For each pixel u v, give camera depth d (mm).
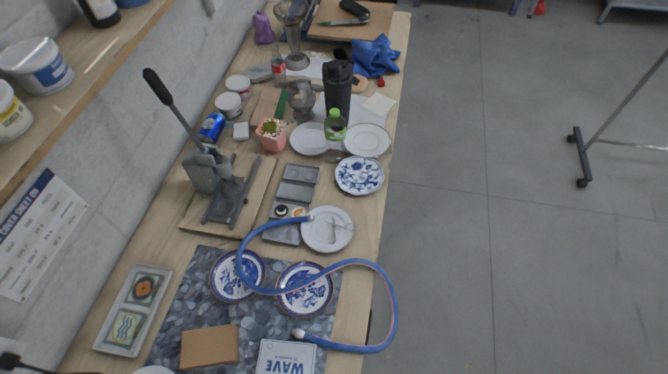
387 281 929
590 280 1762
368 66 1350
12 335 704
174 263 965
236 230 997
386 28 1413
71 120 584
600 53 2775
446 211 2007
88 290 886
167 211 1060
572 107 2446
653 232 1899
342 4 1485
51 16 684
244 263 951
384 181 1101
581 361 1558
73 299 844
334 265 912
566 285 1751
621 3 2832
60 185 760
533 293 1734
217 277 930
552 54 2781
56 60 584
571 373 1533
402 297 1741
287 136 1217
